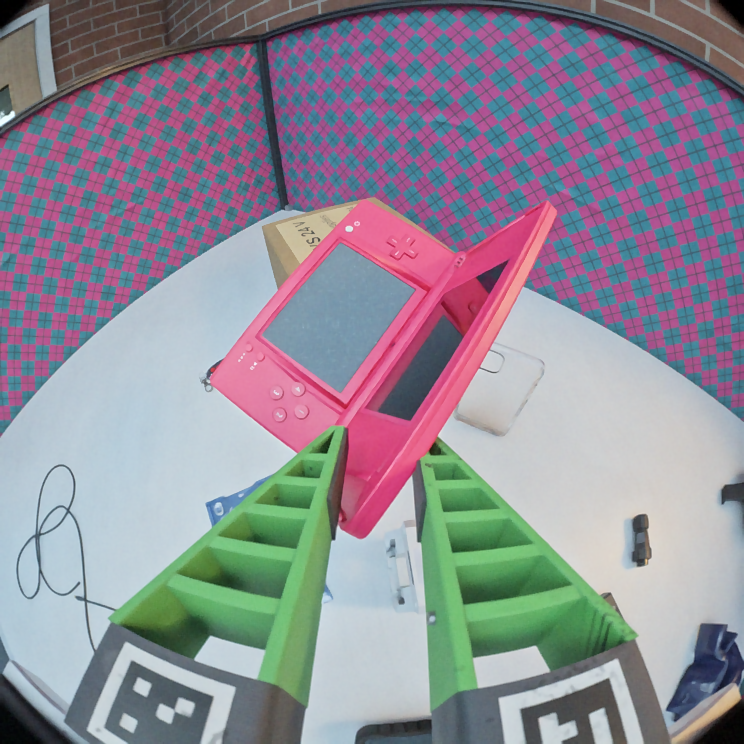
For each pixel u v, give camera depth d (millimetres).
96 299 551
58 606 203
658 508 305
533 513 336
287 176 820
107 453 388
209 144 598
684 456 347
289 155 756
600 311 532
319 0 408
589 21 174
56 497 322
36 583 211
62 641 165
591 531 308
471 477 69
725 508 265
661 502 310
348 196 750
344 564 311
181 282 680
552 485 356
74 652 162
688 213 292
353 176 696
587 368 478
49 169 302
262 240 781
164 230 632
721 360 365
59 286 449
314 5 424
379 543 327
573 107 318
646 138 269
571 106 319
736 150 151
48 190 326
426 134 517
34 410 434
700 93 140
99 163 399
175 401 456
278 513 57
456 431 417
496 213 553
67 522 300
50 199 341
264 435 419
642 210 354
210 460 393
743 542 208
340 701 201
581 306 557
